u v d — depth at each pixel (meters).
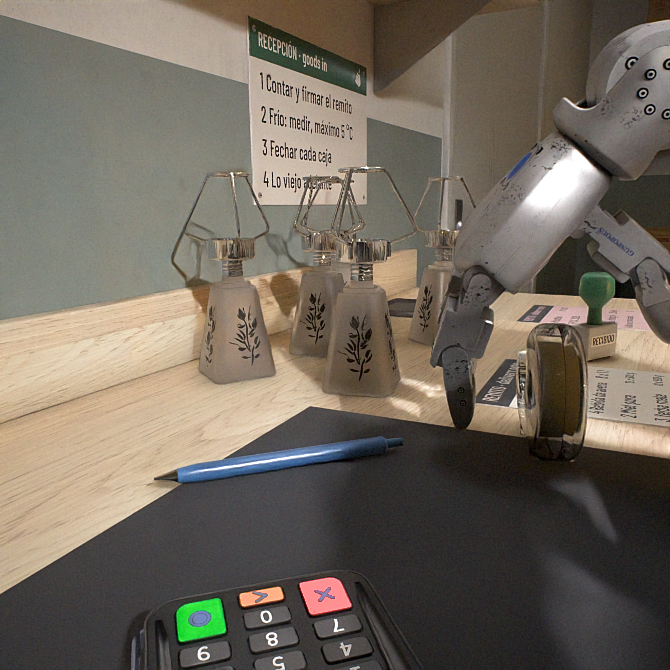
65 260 0.492
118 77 0.523
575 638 0.207
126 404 0.476
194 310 0.604
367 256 0.474
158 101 0.565
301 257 0.809
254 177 0.700
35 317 0.454
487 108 1.533
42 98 0.462
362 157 0.936
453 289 0.386
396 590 0.234
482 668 0.194
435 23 0.891
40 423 0.436
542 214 0.303
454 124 1.273
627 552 0.258
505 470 0.339
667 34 0.277
